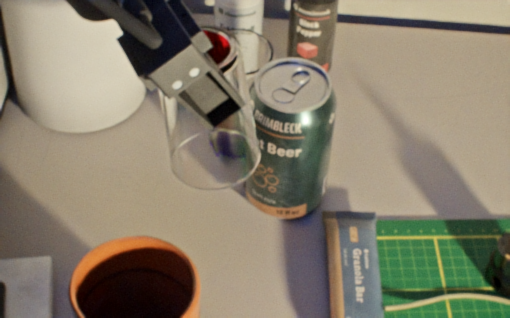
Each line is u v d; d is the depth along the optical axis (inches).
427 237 30.17
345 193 31.46
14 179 31.44
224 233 30.16
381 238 30.09
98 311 26.19
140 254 25.46
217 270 29.17
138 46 18.36
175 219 30.49
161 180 31.61
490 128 33.75
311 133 27.68
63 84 31.34
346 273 28.28
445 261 29.53
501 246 28.16
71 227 30.13
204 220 30.50
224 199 31.13
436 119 33.98
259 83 28.08
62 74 31.03
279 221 30.56
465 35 37.27
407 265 29.39
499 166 32.49
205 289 28.67
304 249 29.82
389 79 35.36
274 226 30.42
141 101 33.97
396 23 38.49
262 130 27.86
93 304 25.78
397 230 30.33
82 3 18.81
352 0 37.84
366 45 36.65
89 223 30.27
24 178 31.49
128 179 31.60
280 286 28.83
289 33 34.32
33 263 28.41
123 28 18.83
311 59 34.39
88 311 25.60
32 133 32.92
